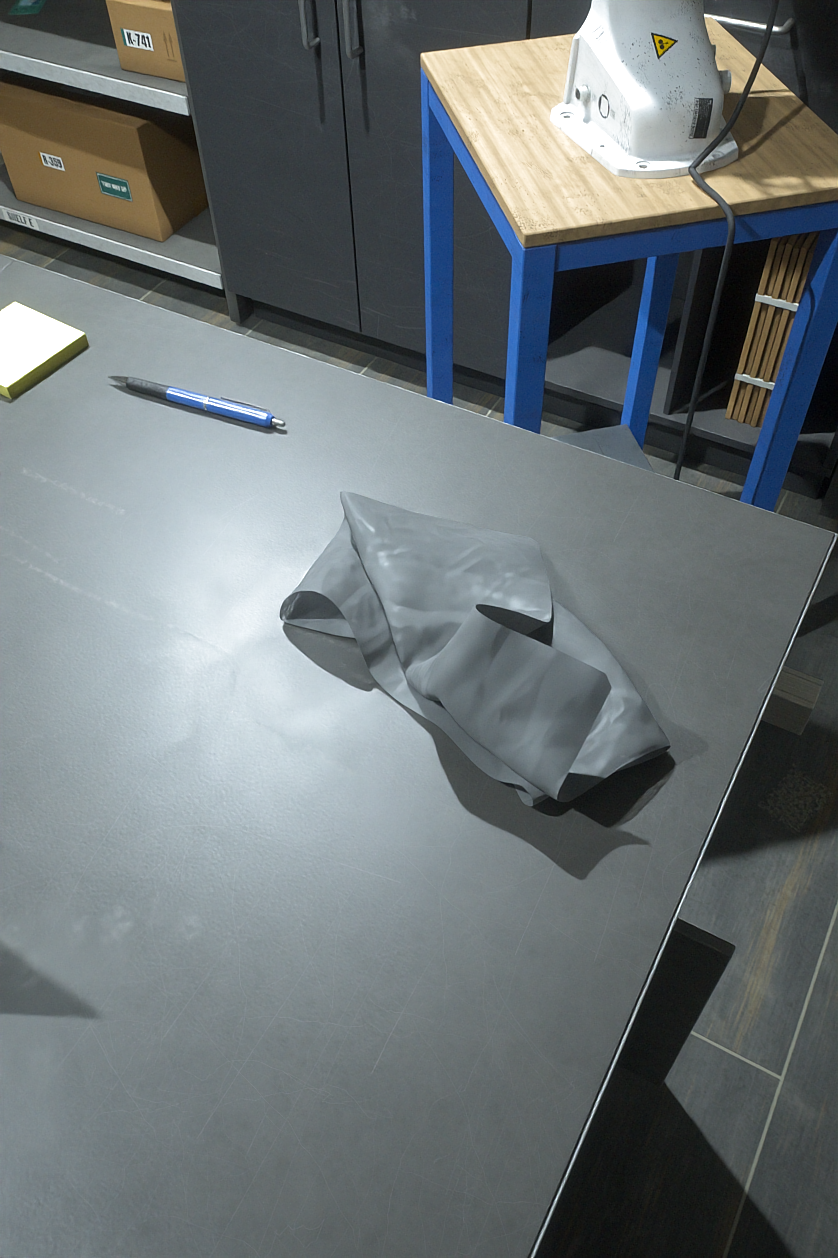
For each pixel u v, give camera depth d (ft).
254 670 1.878
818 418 6.297
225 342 2.517
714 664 1.861
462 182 5.830
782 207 3.443
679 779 1.713
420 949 1.540
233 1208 1.329
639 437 5.952
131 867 1.636
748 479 4.581
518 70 4.055
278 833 1.668
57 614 1.975
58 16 7.358
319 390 2.389
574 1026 1.463
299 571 2.030
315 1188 1.341
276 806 1.699
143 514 2.143
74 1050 1.459
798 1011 4.431
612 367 6.666
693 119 3.445
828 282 3.728
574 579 1.999
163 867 1.635
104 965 1.536
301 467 2.223
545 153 3.625
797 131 3.681
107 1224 1.321
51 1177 1.357
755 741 5.298
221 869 1.630
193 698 1.842
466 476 2.192
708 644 1.890
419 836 1.658
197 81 6.261
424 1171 1.350
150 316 2.594
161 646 1.919
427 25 5.295
